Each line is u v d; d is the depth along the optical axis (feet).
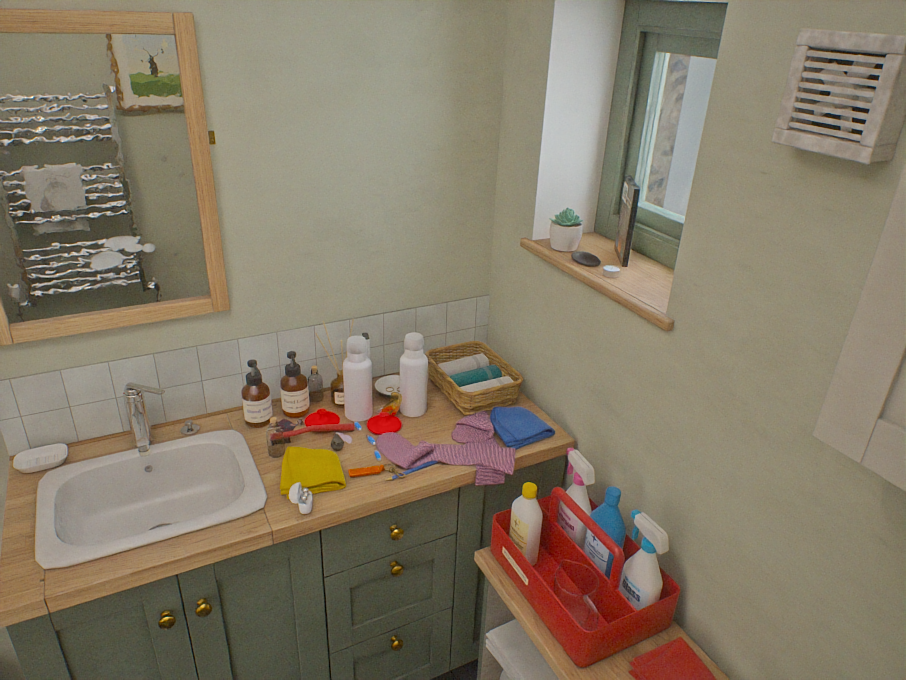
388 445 5.497
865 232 3.263
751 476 4.165
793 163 3.533
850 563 3.663
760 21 3.553
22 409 5.099
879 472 2.761
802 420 3.768
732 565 4.444
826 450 3.668
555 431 5.788
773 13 3.480
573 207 5.907
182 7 4.500
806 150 3.456
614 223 5.848
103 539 5.004
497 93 5.829
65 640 4.356
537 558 5.433
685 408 4.566
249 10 4.689
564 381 5.806
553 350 5.871
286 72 4.971
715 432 4.364
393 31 5.201
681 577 4.917
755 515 4.193
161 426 5.636
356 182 5.584
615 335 5.084
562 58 5.233
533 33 5.305
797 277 3.633
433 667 6.281
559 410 5.959
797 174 3.524
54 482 4.903
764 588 4.235
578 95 5.443
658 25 5.014
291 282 5.696
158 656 4.729
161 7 4.446
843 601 3.745
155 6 4.429
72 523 4.953
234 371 5.771
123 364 5.307
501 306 6.539
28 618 4.046
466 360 6.403
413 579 5.665
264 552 4.771
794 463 3.867
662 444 4.838
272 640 5.211
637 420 5.036
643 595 4.702
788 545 4.010
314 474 5.030
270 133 5.103
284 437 5.454
